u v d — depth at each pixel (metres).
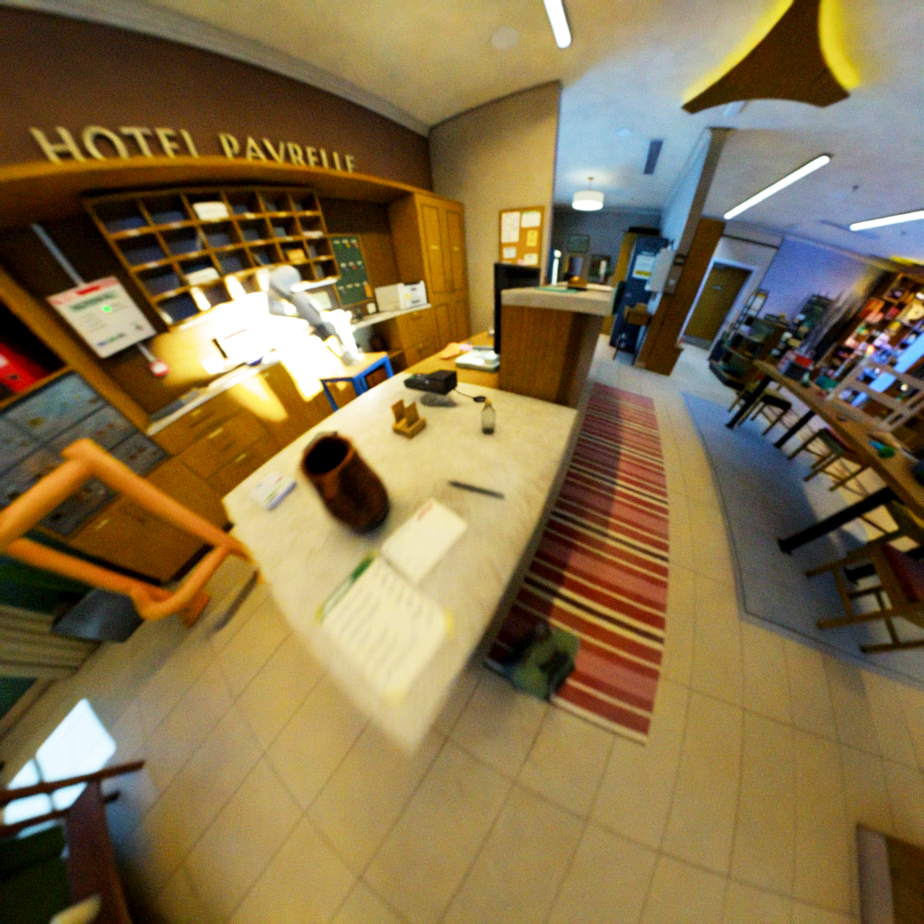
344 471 0.306
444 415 0.682
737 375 2.547
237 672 0.690
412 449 0.578
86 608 0.487
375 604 0.320
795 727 0.360
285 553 0.382
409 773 0.511
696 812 0.306
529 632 0.852
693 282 1.773
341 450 0.368
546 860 0.304
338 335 0.657
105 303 0.441
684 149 1.078
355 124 0.869
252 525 0.431
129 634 0.674
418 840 0.360
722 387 2.547
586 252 4.142
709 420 1.885
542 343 0.582
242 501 0.486
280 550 0.387
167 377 0.841
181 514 0.595
